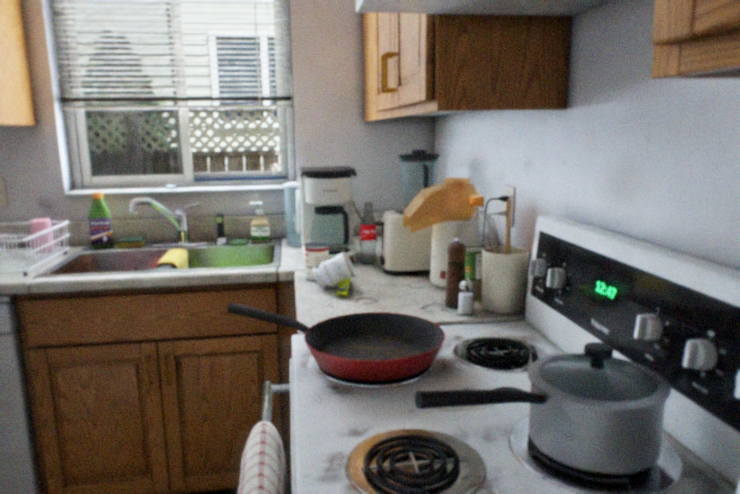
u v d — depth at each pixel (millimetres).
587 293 1109
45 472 1978
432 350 1053
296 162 2466
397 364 1020
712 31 425
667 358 873
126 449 1983
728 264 850
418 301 1545
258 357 1990
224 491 2158
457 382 1056
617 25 1107
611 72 1134
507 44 1268
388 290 1656
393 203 2561
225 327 1948
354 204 2462
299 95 2414
